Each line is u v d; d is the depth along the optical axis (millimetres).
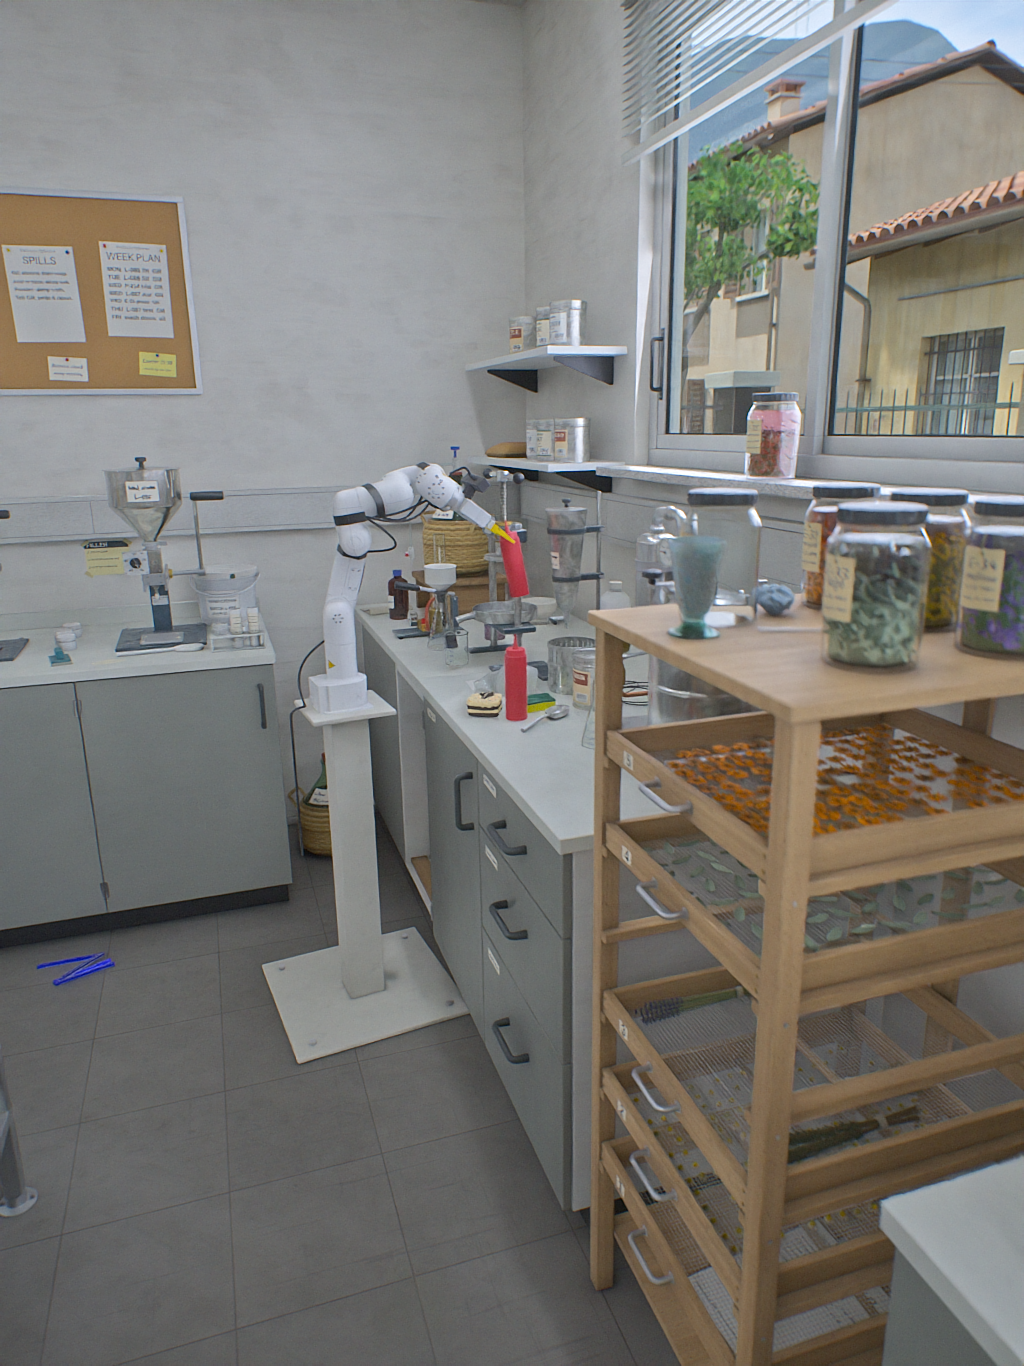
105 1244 1869
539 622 3229
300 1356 1638
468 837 2232
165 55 3038
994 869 1390
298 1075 2344
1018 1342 708
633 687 2454
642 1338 1659
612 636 1413
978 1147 1277
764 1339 1187
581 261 3059
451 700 2372
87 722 2777
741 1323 1204
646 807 1695
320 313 3379
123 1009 2623
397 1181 2011
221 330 3292
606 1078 1598
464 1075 2333
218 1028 2533
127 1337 1678
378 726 3504
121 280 3147
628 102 2645
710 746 1483
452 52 3300
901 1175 1232
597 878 1533
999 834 1145
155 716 2834
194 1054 2430
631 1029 1471
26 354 3116
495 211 3480
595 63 2820
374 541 3649
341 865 2518
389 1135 2141
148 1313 1722
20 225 3021
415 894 3235
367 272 3394
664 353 2689
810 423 2084
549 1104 1815
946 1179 1562
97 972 2805
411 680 2657
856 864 1084
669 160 2556
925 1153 1253
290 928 3030
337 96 3222
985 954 1180
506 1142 2114
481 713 2225
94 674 2739
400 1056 2407
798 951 1041
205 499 3005
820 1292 1240
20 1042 2490
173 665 2803
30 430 3186
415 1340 1662
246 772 2966
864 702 971
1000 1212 823
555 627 3194
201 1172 2045
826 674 1057
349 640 2389
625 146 2688
